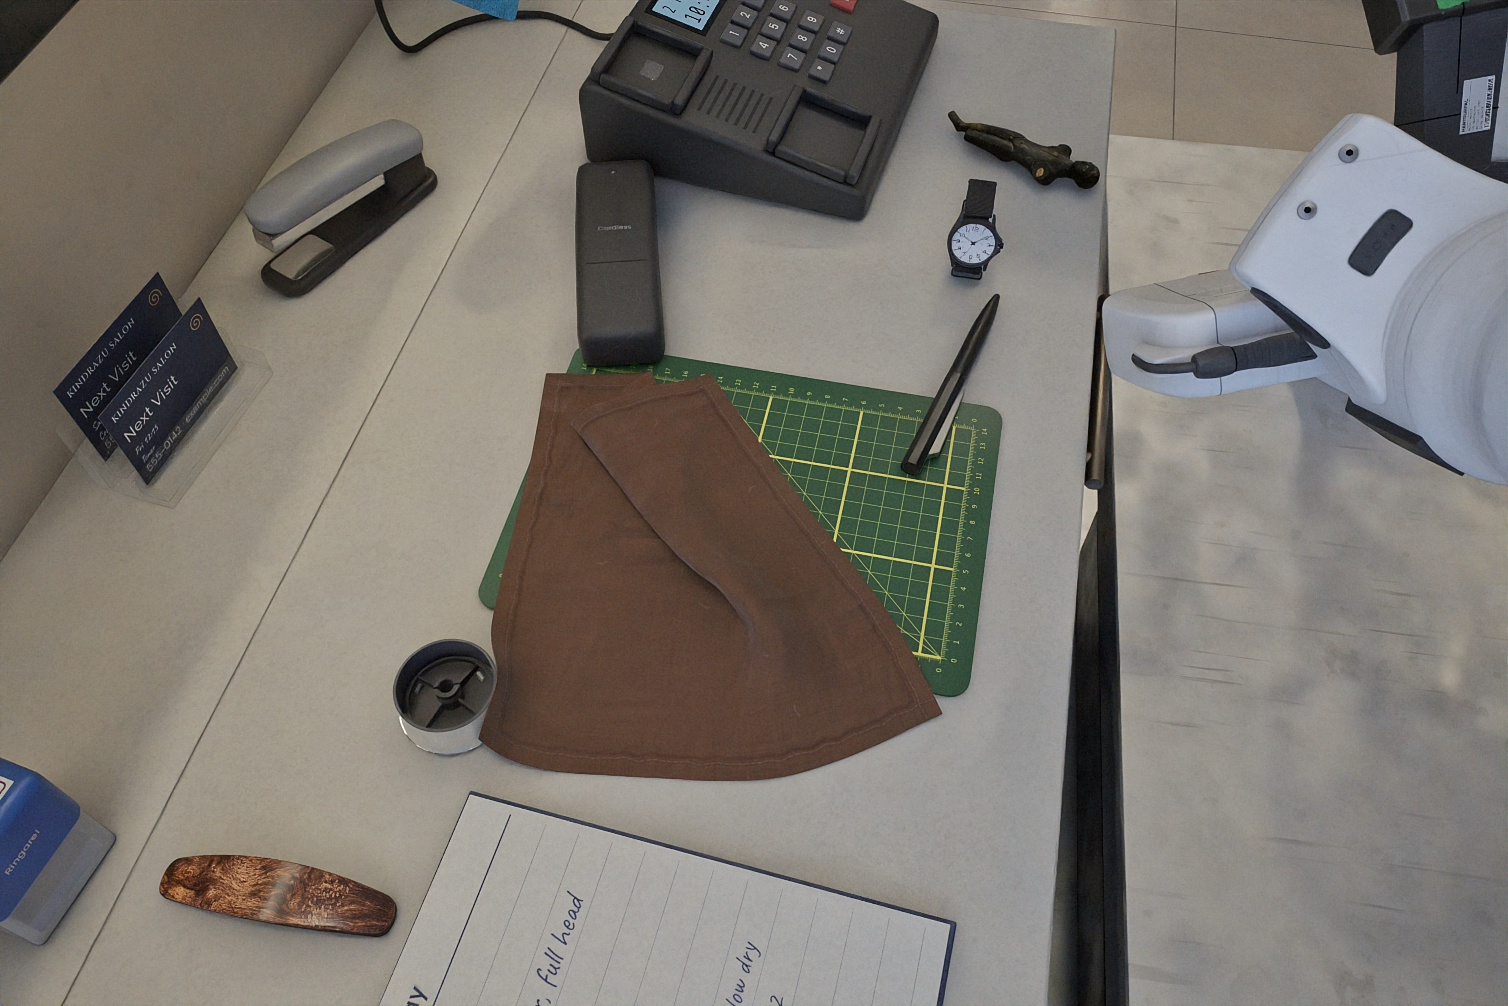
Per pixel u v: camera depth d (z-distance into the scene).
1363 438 0.833
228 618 0.571
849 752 0.527
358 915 0.479
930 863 0.500
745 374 0.653
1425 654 0.736
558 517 0.598
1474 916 0.645
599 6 0.860
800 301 0.689
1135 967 0.631
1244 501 0.803
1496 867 0.660
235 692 0.549
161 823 0.513
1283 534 0.788
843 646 0.554
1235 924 0.644
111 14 0.601
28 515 0.605
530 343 0.672
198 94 0.679
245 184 0.739
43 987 0.475
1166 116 1.980
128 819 0.514
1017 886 0.494
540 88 0.806
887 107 0.749
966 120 0.782
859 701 0.540
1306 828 0.674
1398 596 0.760
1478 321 0.349
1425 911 0.647
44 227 0.582
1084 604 1.224
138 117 0.634
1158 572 0.772
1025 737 0.532
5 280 0.563
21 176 0.562
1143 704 0.719
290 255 0.702
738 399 0.643
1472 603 0.756
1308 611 0.754
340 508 0.608
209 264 0.711
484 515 0.604
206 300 0.694
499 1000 0.462
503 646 0.550
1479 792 0.685
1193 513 0.798
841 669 0.548
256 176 0.749
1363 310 0.388
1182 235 0.953
